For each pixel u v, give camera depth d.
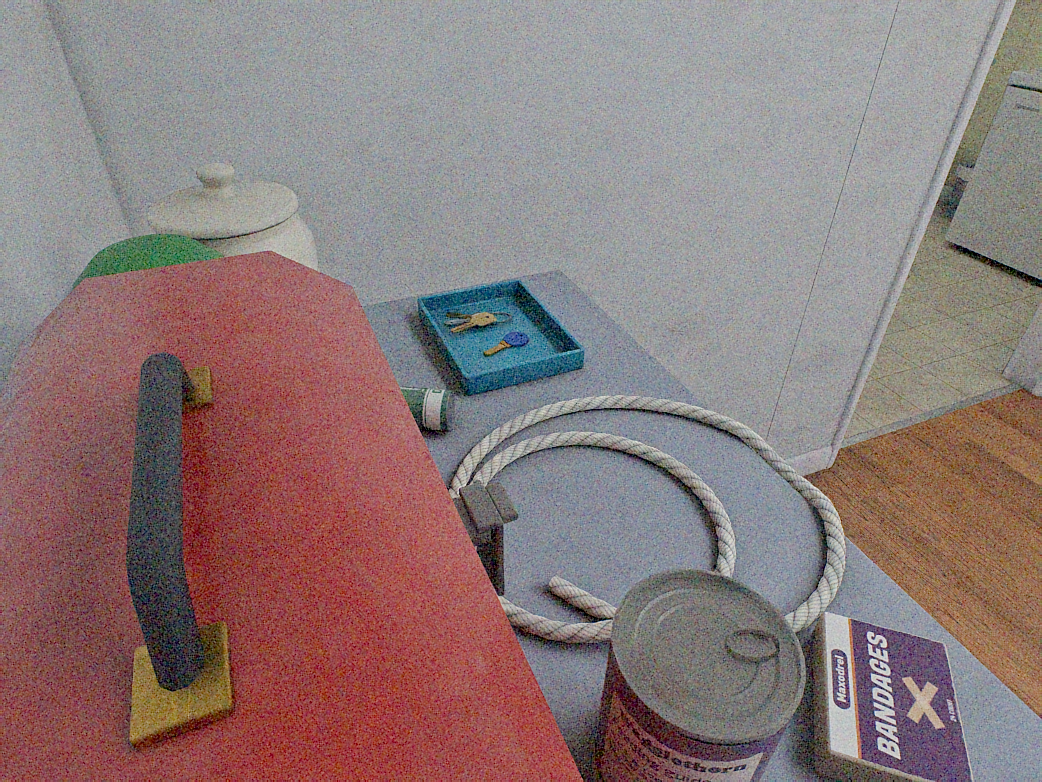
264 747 0.159
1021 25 3.450
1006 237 3.180
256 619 0.188
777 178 1.363
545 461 0.516
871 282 1.677
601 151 1.170
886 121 1.393
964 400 2.380
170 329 0.320
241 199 0.525
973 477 2.058
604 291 1.351
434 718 0.172
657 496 0.485
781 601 0.411
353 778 0.154
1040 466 2.100
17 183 0.525
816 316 1.667
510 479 0.500
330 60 0.924
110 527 0.216
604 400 0.565
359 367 0.329
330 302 0.381
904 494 1.997
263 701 0.169
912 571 1.763
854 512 1.937
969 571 1.763
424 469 0.280
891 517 1.921
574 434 0.527
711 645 0.267
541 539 0.452
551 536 0.454
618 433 0.544
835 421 1.982
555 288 0.755
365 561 0.208
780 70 1.221
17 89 0.585
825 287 1.617
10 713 0.166
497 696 0.192
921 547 1.830
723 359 1.618
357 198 1.047
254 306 0.339
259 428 0.258
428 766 0.159
